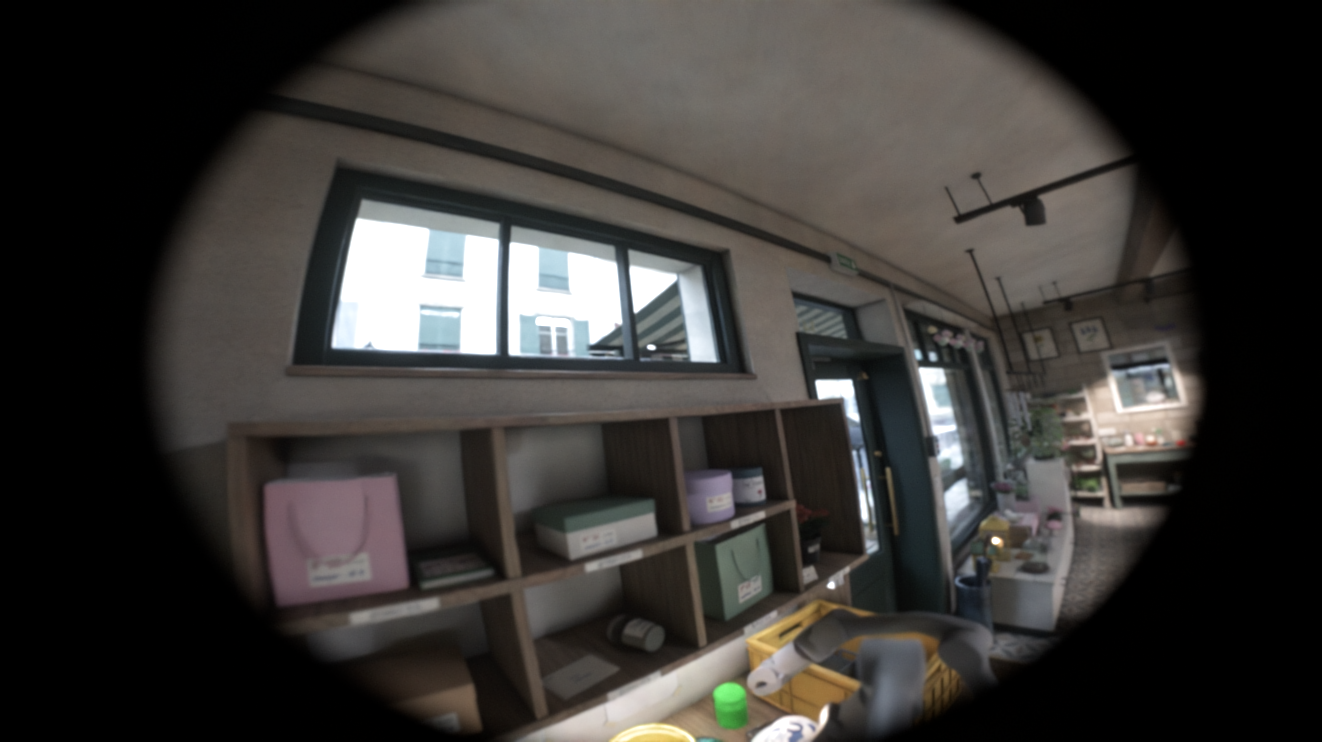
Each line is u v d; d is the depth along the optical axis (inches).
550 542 23.76
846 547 40.71
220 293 21.32
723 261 58.31
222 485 18.98
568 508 25.32
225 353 20.92
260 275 23.15
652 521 26.43
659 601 27.87
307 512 15.78
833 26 30.68
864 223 76.52
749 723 28.04
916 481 81.68
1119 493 123.82
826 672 26.75
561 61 33.71
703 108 42.75
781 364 57.02
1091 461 139.21
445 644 22.62
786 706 29.12
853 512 40.70
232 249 22.18
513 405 32.71
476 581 18.47
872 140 49.66
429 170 32.94
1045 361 163.66
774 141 49.84
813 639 23.94
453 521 26.06
